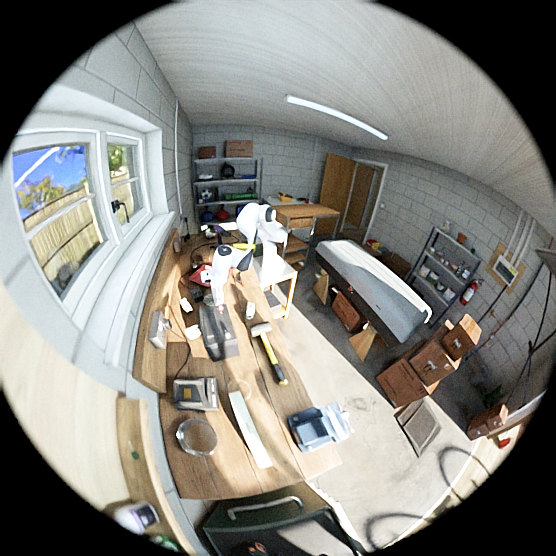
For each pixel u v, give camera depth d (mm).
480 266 1153
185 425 387
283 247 2262
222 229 1182
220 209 3190
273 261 1469
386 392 1179
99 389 178
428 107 378
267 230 1234
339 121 1481
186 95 767
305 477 277
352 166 3158
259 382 595
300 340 1742
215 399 491
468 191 1078
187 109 1122
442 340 759
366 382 1329
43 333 81
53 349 91
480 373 807
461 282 1311
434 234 1898
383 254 2906
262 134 2448
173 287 975
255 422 459
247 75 596
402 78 255
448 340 706
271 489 235
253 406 511
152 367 456
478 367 984
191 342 700
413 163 1837
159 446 279
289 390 574
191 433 372
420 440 641
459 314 1538
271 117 1753
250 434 377
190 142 1965
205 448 337
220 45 220
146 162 808
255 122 2064
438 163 1368
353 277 1542
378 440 811
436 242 1890
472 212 1126
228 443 377
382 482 420
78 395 107
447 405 842
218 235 1251
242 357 679
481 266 1135
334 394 1256
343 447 825
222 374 603
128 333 425
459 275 1447
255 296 986
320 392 1279
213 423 432
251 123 2130
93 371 196
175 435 353
